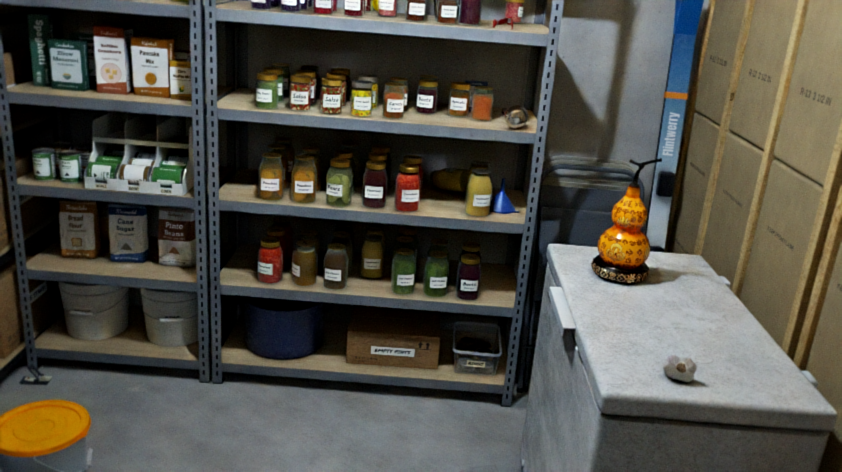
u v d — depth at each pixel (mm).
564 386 2074
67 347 3130
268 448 2763
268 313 3086
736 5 2766
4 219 2935
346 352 3162
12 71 2937
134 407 2941
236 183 3083
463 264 2991
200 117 2767
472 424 3002
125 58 2815
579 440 1844
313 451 2766
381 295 3004
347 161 2876
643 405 1645
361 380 3118
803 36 2244
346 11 2677
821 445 1667
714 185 2847
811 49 2190
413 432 2923
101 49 2797
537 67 3120
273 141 3272
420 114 2918
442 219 2875
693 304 2127
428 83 2879
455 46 3118
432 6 3068
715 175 2835
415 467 2723
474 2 2670
